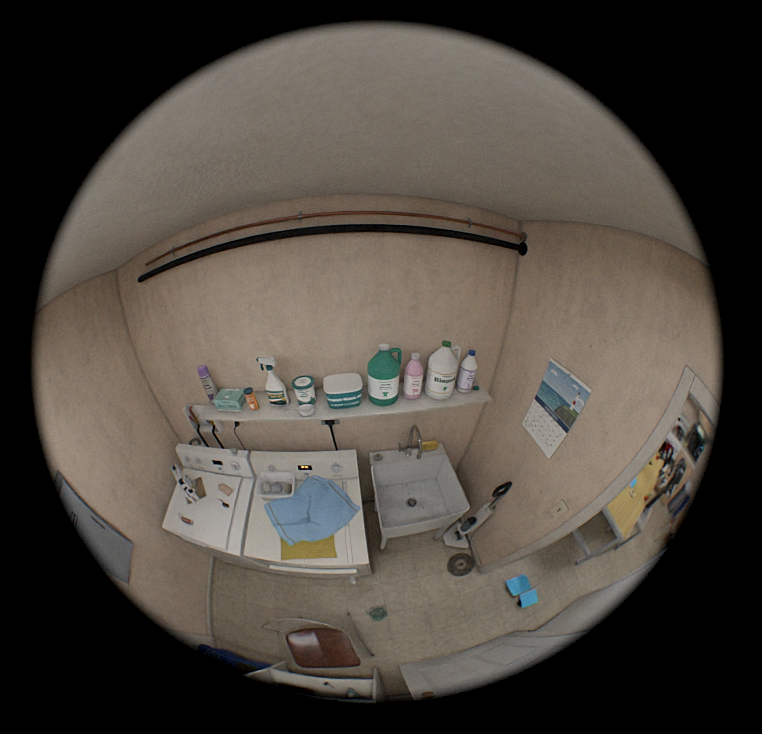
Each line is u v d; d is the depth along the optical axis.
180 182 0.228
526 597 0.651
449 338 1.121
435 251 0.889
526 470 0.933
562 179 0.246
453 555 1.298
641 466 0.247
